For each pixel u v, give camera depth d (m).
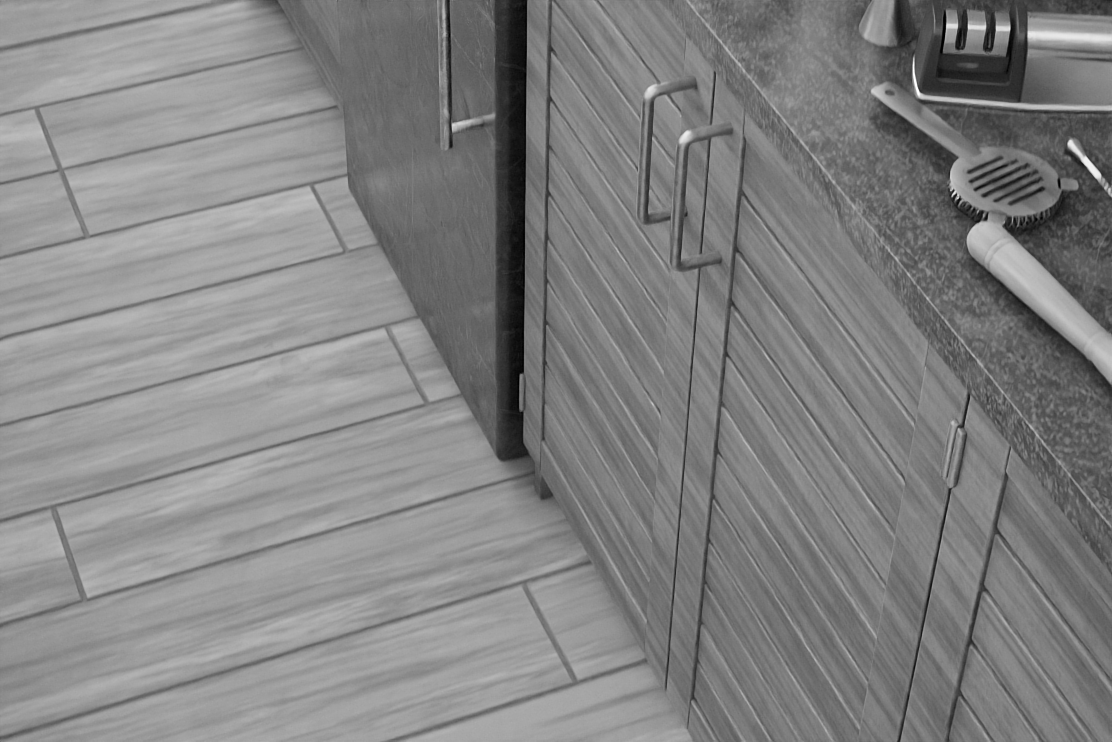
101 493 2.490
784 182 1.598
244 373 2.636
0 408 2.585
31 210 2.853
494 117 2.152
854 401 1.590
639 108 1.844
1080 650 1.368
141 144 2.959
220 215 2.852
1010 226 1.436
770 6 1.625
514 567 2.418
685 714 2.133
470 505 2.485
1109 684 1.347
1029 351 1.354
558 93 2.028
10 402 2.593
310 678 2.300
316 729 2.252
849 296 1.553
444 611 2.370
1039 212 1.434
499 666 2.316
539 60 2.042
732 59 1.578
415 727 2.256
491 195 2.228
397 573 2.408
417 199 2.507
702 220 1.768
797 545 1.763
